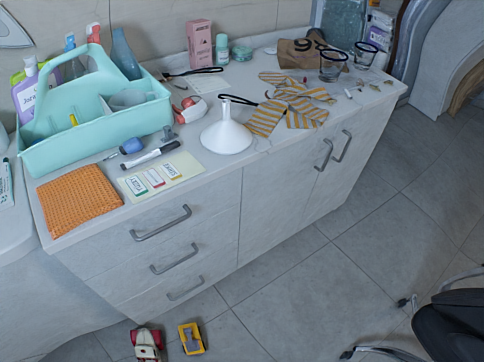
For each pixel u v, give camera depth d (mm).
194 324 1110
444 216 1555
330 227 1511
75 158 623
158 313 1083
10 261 480
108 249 627
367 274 1328
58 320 782
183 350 1079
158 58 884
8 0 552
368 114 924
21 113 583
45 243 486
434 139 2063
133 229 630
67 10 596
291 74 919
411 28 1656
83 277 643
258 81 890
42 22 585
